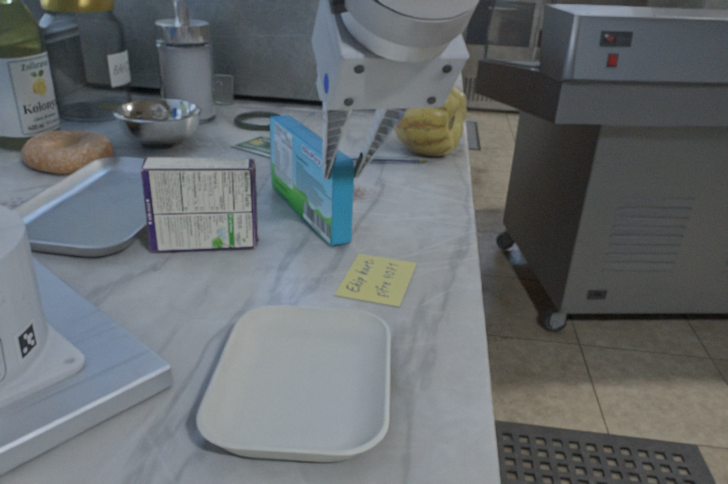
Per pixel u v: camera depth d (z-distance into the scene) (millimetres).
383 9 321
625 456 1580
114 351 373
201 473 315
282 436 334
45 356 359
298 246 539
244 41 911
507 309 2185
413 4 314
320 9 382
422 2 312
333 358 395
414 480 316
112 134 788
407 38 333
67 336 385
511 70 1949
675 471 1545
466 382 387
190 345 408
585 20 1475
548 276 2079
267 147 766
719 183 1816
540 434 1636
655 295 1976
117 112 744
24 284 337
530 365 1908
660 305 1994
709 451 1625
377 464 325
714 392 1837
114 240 525
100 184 631
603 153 1746
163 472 314
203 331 422
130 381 350
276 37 904
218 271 495
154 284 473
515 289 2311
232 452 318
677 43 1510
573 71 1510
